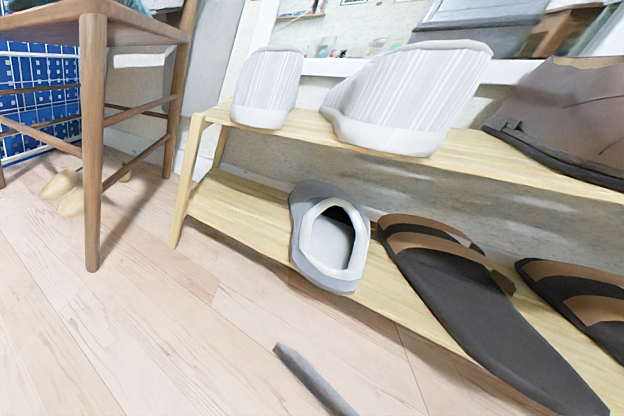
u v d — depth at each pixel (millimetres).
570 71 214
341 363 262
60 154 822
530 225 308
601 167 154
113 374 249
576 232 287
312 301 330
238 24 491
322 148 445
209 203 417
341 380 248
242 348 274
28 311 309
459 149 218
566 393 170
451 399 236
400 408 229
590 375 193
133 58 724
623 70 175
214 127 590
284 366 258
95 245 342
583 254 287
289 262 297
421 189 368
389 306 245
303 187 391
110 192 592
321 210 322
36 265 378
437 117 176
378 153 215
